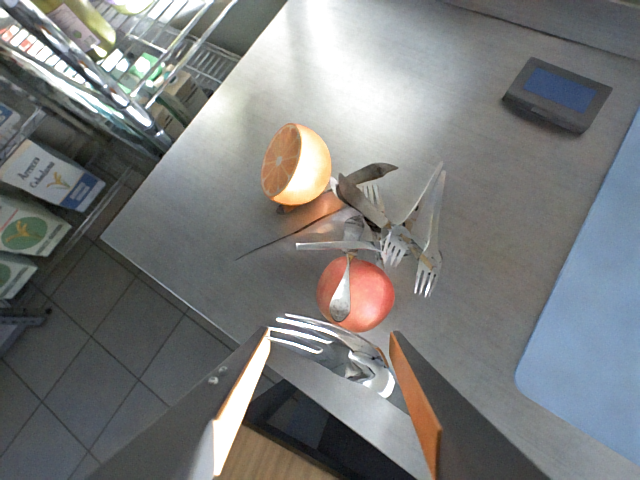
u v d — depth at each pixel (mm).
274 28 499
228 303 378
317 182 339
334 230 386
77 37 399
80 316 1380
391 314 348
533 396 304
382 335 343
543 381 306
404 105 424
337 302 250
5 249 1150
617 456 285
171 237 415
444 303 344
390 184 394
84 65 344
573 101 374
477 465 64
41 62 456
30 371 1338
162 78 687
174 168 447
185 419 76
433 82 429
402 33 461
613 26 379
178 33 1070
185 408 81
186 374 1242
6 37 794
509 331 327
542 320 322
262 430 393
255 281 381
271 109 454
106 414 1241
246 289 380
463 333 332
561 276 332
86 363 1313
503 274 344
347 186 373
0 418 1296
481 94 413
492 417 307
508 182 373
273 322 364
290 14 504
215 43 988
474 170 384
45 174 1143
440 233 367
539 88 385
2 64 1153
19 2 279
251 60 486
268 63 480
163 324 1317
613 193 349
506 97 398
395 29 465
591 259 332
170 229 419
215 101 472
